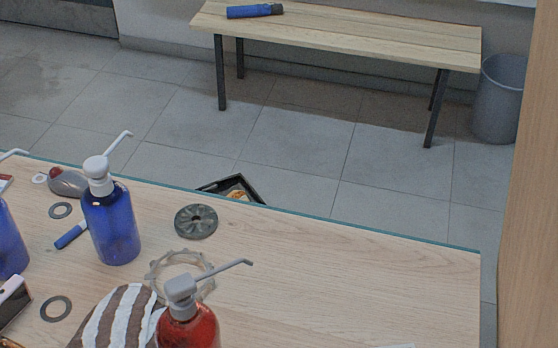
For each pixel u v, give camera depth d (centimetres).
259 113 269.2
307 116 267.9
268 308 85.6
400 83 278.2
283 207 225.4
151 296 83.1
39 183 104.2
